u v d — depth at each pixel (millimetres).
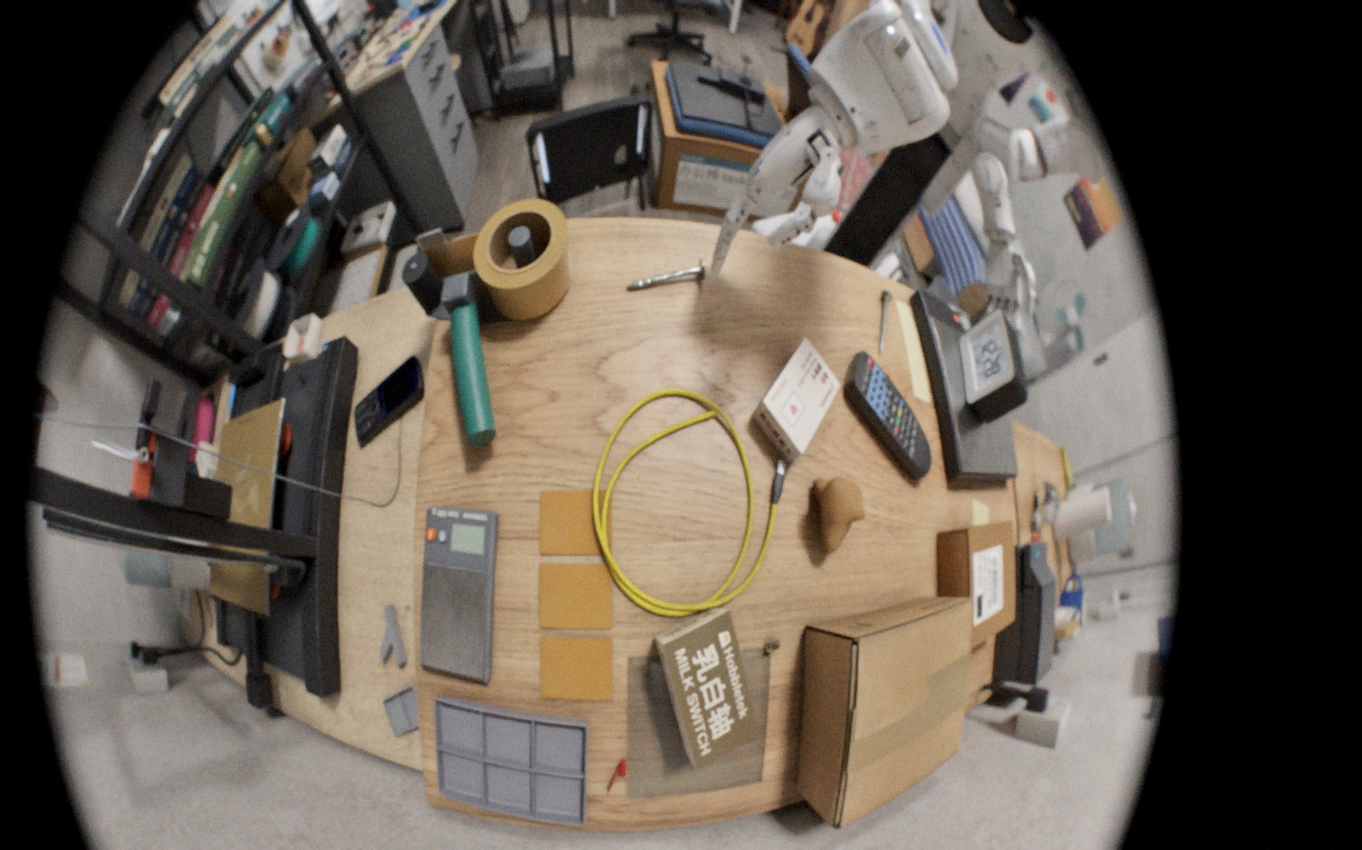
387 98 628
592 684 307
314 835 193
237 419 318
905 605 285
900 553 312
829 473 325
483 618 298
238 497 303
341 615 379
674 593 316
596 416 336
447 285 299
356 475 399
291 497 352
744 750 297
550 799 295
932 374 326
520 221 319
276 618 334
